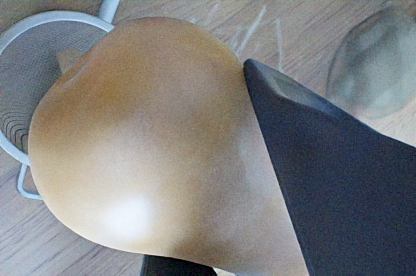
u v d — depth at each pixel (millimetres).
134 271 262
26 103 183
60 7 178
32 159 90
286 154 58
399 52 314
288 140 59
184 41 87
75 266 236
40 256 222
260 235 106
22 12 171
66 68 189
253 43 239
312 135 53
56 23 180
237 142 88
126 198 80
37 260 222
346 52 283
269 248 110
